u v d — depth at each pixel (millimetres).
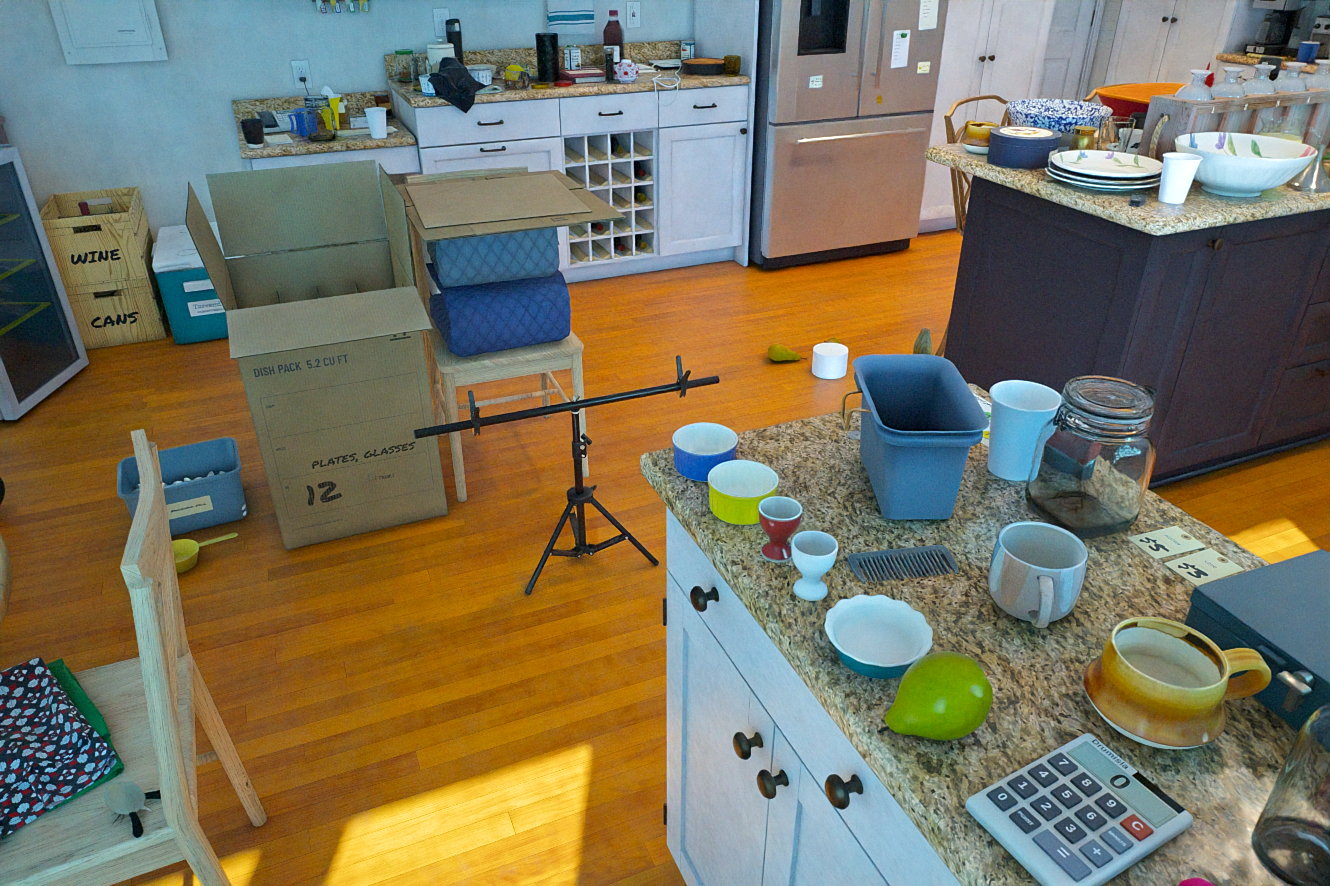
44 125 3842
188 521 2656
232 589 2446
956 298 2988
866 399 1114
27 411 3338
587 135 4143
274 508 2783
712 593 1175
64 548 2607
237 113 4079
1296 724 837
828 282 4516
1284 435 2916
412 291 2371
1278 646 841
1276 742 828
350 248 2733
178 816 1265
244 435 3180
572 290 4424
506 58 4418
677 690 1412
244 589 2446
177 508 2622
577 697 2103
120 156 3998
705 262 4765
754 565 1057
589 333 3962
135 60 3783
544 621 2332
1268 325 2632
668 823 1610
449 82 3774
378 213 2732
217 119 4079
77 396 3443
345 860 1739
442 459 3035
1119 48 5614
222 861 1738
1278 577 929
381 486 2622
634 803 1850
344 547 2609
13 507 2791
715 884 1452
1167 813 742
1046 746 825
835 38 4253
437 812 1832
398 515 2686
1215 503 2799
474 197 2577
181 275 3734
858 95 4356
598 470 2973
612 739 1995
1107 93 3009
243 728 2024
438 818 1820
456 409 2674
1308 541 2627
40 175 3915
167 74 3930
